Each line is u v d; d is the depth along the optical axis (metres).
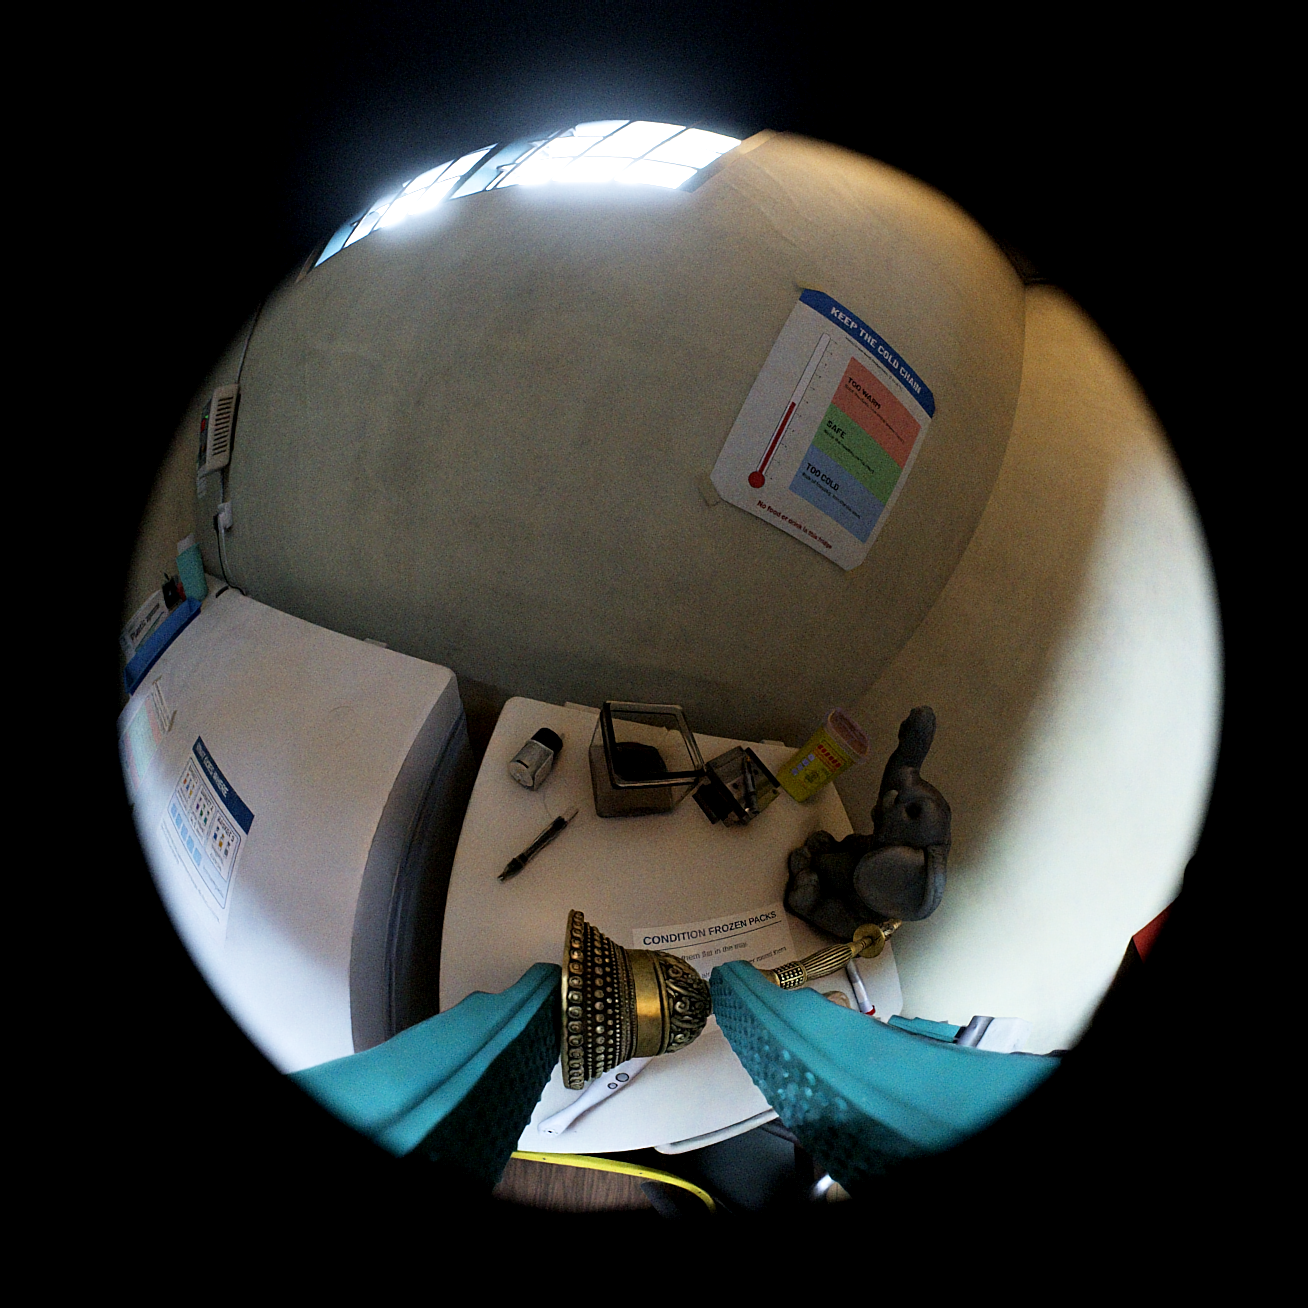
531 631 0.424
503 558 0.340
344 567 0.263
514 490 0.282
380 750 0.196
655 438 0.266
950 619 0.403
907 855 0.174
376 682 0.243
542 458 0.263
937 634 0.435
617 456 0.276
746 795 0.350
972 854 0.233
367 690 0.228
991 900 0.144
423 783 0.249
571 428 0.243
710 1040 0.109
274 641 0.138
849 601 0.437
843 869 0.237
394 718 0.230
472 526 0.300
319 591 0.264
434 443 0.205
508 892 0.185
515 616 0.403
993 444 0.169
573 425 0.241
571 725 0.373
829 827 0.391
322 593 0.270
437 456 0.219
